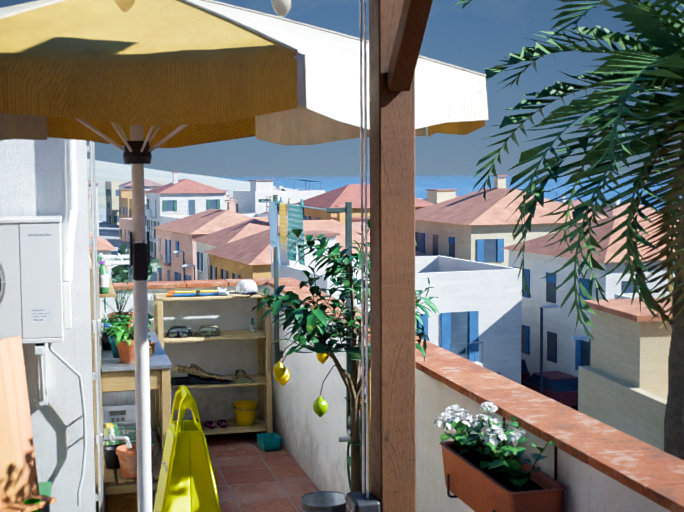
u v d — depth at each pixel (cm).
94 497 490.7
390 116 192.8
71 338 482.9
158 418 734.0
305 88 201.6
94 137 359.5
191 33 217.2
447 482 340.6
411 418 198.1
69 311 459.7
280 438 702.3
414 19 180.6
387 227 194.2
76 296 482.1
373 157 196.6
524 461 304.8
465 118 249.1
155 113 198.2
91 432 488.2
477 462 335.3
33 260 444.8
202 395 746.5
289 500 595.8
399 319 196.1
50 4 236.2
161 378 558.6
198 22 225.2
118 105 197.4
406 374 197.2
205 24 223.0
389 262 194.8
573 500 298.3
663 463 276.3
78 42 209.3
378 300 195.8
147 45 209.2
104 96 197.1
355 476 408.1
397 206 194.4
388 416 196.9
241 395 753.5
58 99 195.9
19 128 348.6
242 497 602.0
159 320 698.4
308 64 202.3
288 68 198.8
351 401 404.6
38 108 195.4
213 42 209.4
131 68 197.7
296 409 671.7
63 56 199.5
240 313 749.0
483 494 314.7
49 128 358.6
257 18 261.9
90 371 486.1
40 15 225.6
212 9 257.8
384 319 195.3
